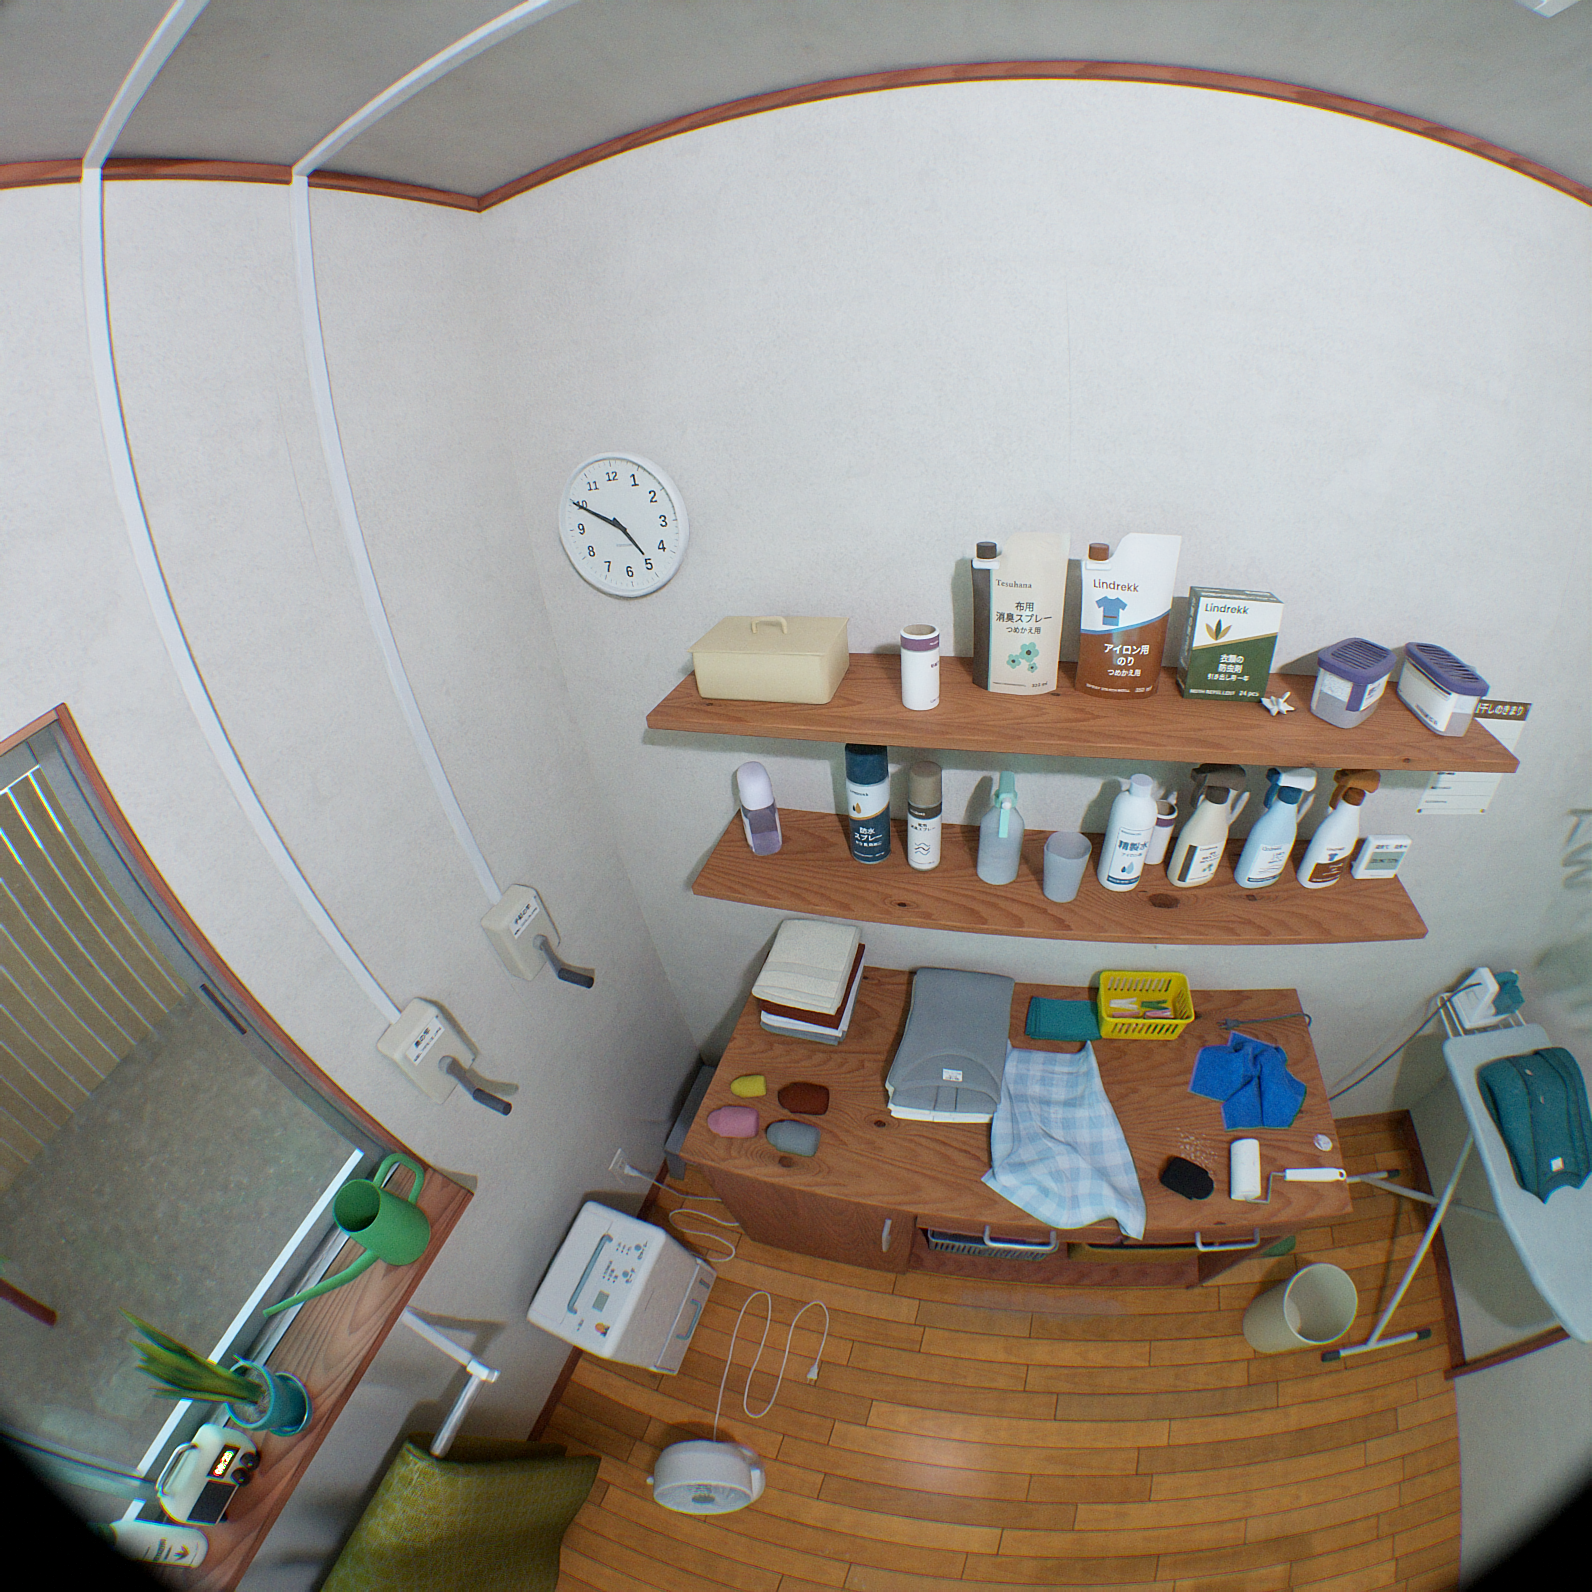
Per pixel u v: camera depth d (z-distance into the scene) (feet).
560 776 3.702
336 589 2.097
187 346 1.228
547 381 2.792
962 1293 3.640
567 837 3.776
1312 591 2.266
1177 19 1.053
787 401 2.572
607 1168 3.983
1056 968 3.784
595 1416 2.641
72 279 0.720
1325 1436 1.482
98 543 1.083
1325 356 1.788
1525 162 0.858
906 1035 3.379
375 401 2.123
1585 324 1.090
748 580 3.054
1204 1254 3.164
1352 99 1.133
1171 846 2.993
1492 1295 1.502
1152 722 2.221
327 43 0.772
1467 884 2.579
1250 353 1.907
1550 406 1.380
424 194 1.985
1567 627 1.754
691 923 4.562
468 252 2.400
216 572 1.549
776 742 3.487
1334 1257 2.887
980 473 2.507
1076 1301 3.370
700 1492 1.838
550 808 3.608
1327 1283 2.439
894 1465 2.316
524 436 2.979
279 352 1.607
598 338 2.620
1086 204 1.823
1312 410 1.917
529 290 2.560
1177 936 2.455
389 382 2.172
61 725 1.028
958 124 1.780
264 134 1.030
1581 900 2.257
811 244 2.195
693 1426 2.652
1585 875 2.183
